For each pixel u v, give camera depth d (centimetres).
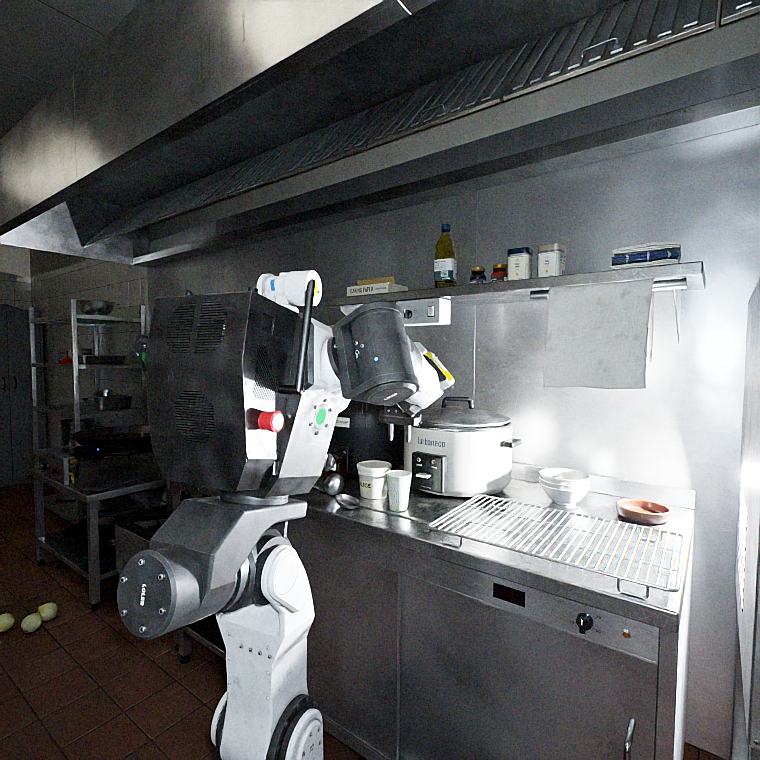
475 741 113.0
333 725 139.4
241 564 68.4
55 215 291.7
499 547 103.7
